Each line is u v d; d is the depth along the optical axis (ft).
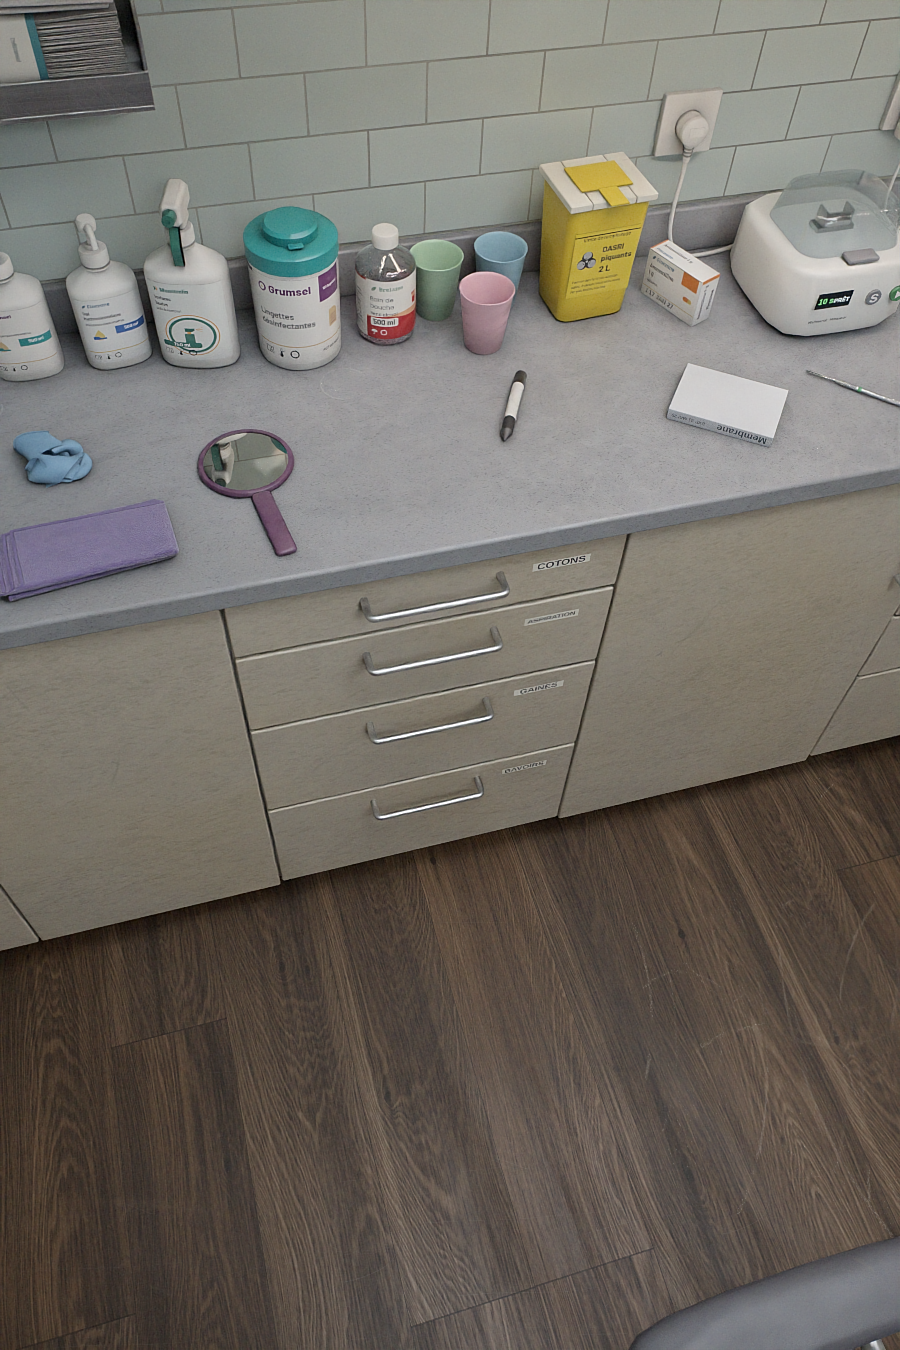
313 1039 5.780
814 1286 2.853
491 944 6.135
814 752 6.460
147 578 3.816
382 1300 5.072
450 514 4.059
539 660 4.801
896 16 4.537
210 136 4.156
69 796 4.645
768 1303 2.828
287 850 5.607
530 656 4.754
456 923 6.202
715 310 4.885
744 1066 5.781
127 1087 5.598
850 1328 2.802
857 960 6.160
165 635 3.965
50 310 4.500
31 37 3.438
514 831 6.568
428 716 4.924
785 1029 5.908
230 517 4.007
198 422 4.310
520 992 5.975
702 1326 2.799
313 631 4.187
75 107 3.618
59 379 4.434
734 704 5.666
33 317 4.200
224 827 5.232
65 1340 4.931
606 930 6.211
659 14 4.254
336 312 4.419
